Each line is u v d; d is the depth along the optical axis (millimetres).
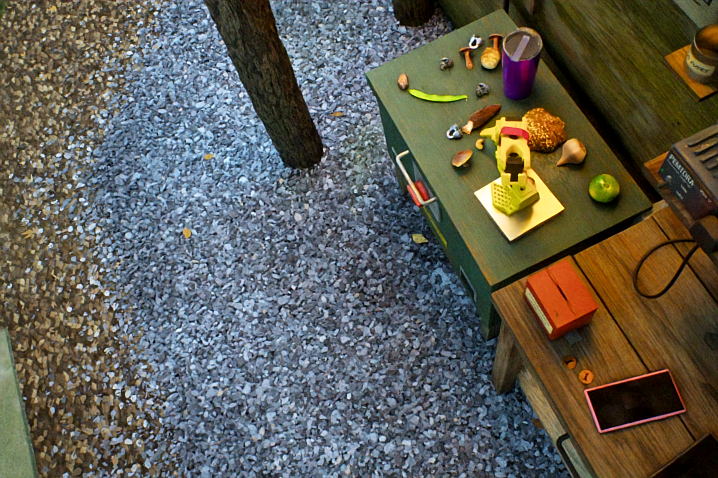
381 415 1961
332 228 2245
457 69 1679
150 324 2200
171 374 2124
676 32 1227
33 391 2157
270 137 2211
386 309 2095
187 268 2277
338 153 2367
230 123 2483
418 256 2156
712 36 1025
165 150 2482
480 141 1572
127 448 2035
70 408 2115
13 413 2132
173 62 2643
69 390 2140
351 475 1914
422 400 1964
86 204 2424
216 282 2226
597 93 1626
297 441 1972
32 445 2084
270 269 2214
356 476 1902
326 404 2000
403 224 2210
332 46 2590
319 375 2042
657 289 1180
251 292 2193
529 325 1188
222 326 2151
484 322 1823
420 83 1679
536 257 1446
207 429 2025
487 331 1910
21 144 2588
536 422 1886
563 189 1502
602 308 1181
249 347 2113
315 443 1964
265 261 2237
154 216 2369
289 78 1941
